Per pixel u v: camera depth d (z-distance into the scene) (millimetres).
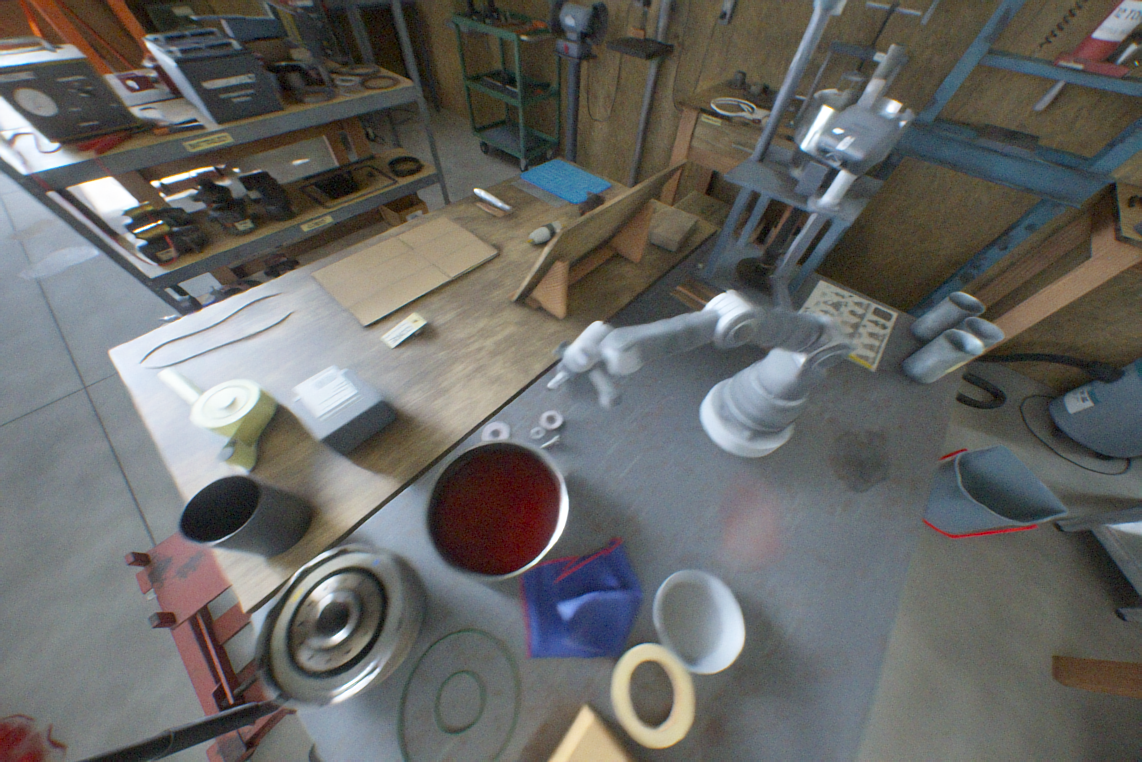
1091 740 1105
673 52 2157
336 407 612
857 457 688
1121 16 1056
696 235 1116
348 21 3243
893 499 642
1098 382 1621
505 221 1110
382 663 404
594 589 526
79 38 2041
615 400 511
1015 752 1081
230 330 799
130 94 1451
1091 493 1591
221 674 943
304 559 542
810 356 488
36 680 1070
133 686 1072
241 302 851
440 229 1055
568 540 575
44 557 1255
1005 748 1085
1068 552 1436
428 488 614
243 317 823
